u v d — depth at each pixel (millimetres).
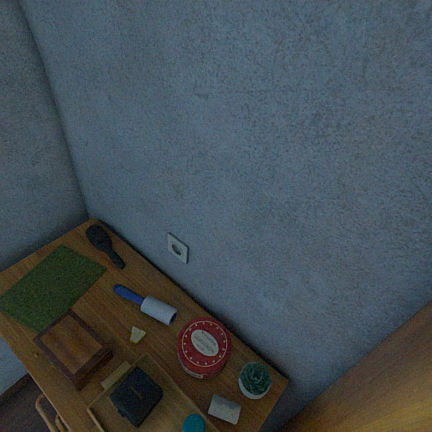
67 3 657
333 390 671
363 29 344
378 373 459
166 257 1011
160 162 743
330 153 447
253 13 413
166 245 964
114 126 793
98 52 676
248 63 456
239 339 973
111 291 1007
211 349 845
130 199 957
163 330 936
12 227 1053
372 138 398
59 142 1027
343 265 540
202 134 598
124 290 973
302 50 397
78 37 694
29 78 859
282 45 410
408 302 493
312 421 678
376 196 435
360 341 614
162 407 793
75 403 786
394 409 343
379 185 424
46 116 948
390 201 426
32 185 1031
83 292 990
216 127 564
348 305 583
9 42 792
